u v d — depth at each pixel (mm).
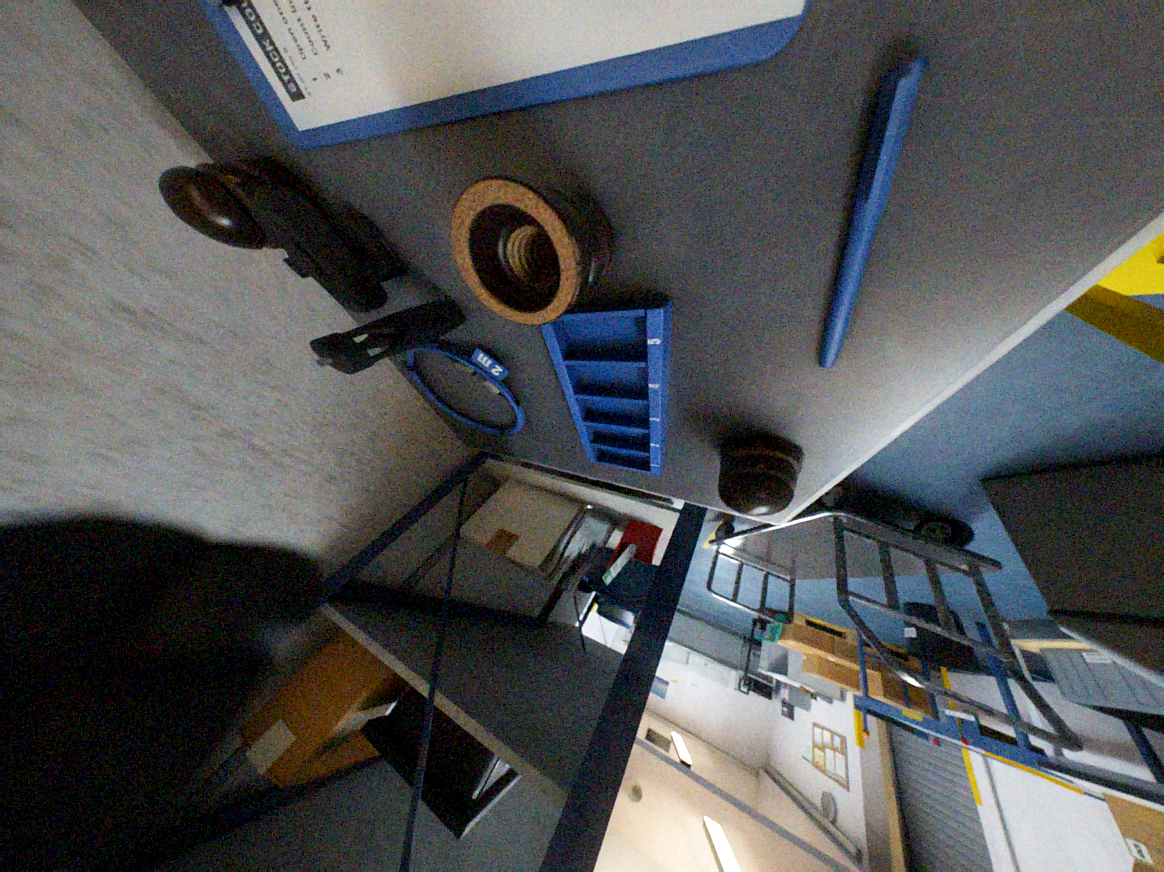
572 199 126
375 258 240
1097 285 523
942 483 1158
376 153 186
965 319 142
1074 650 1478
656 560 767
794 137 117
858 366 178
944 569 1210
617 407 297
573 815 241
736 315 182
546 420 384
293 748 366
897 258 134
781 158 123
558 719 403
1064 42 84
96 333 244
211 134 223
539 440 443
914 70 92
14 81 192
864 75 100
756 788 4785
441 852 541
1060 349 710
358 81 156
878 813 3043
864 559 1391
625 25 109
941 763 2862
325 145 193
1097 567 746
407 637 441
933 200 116
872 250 135
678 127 127
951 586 1722
